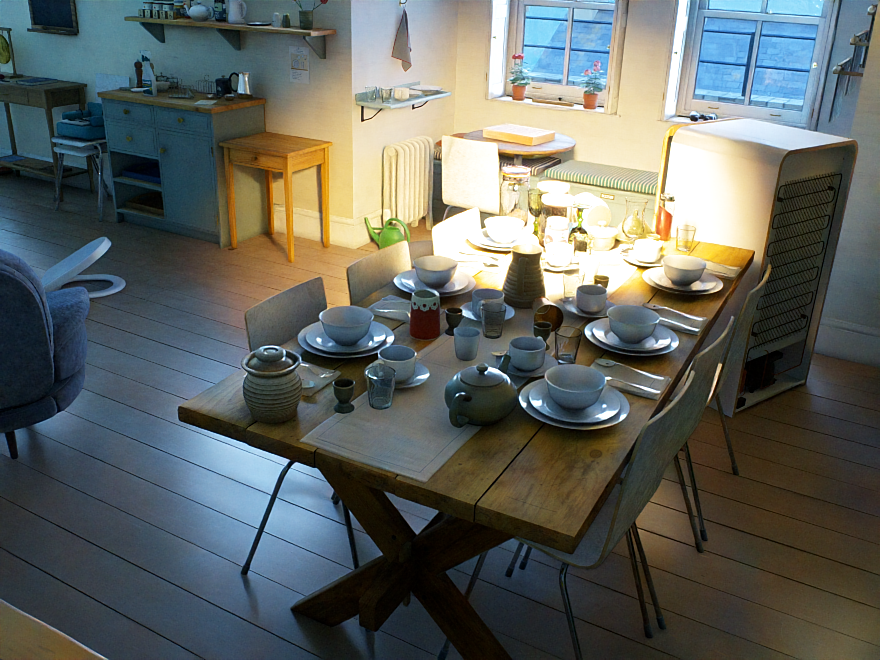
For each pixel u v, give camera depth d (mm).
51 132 5950
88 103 5866
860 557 2716
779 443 3354
